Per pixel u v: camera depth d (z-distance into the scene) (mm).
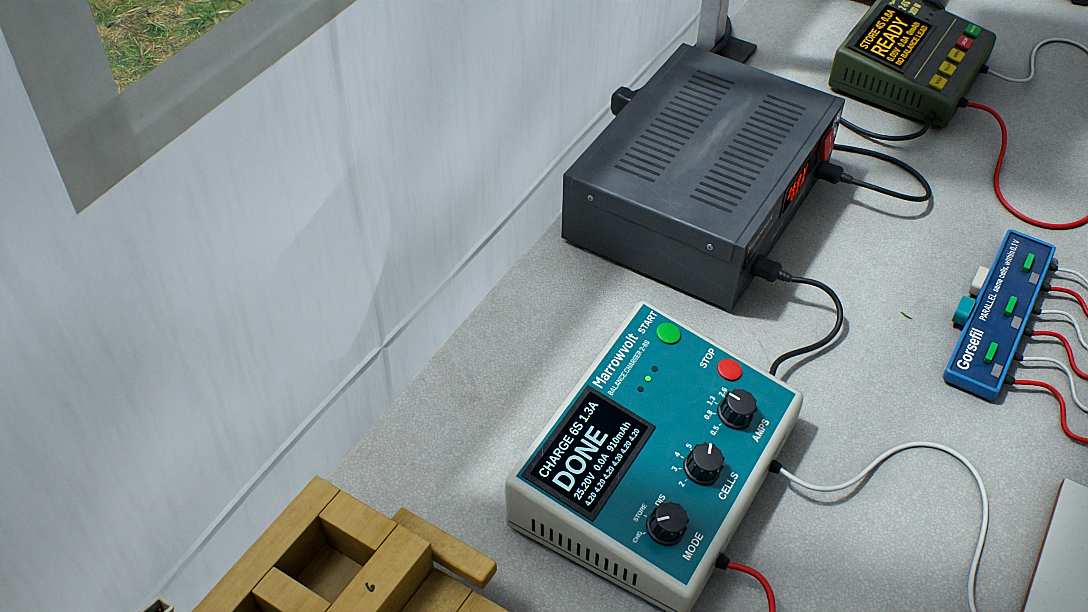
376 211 767
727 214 794
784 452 742
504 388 776
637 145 845
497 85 851
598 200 819
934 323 822
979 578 678
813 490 721
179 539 715
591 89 1023
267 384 734
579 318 822
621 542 643
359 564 649
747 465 689
